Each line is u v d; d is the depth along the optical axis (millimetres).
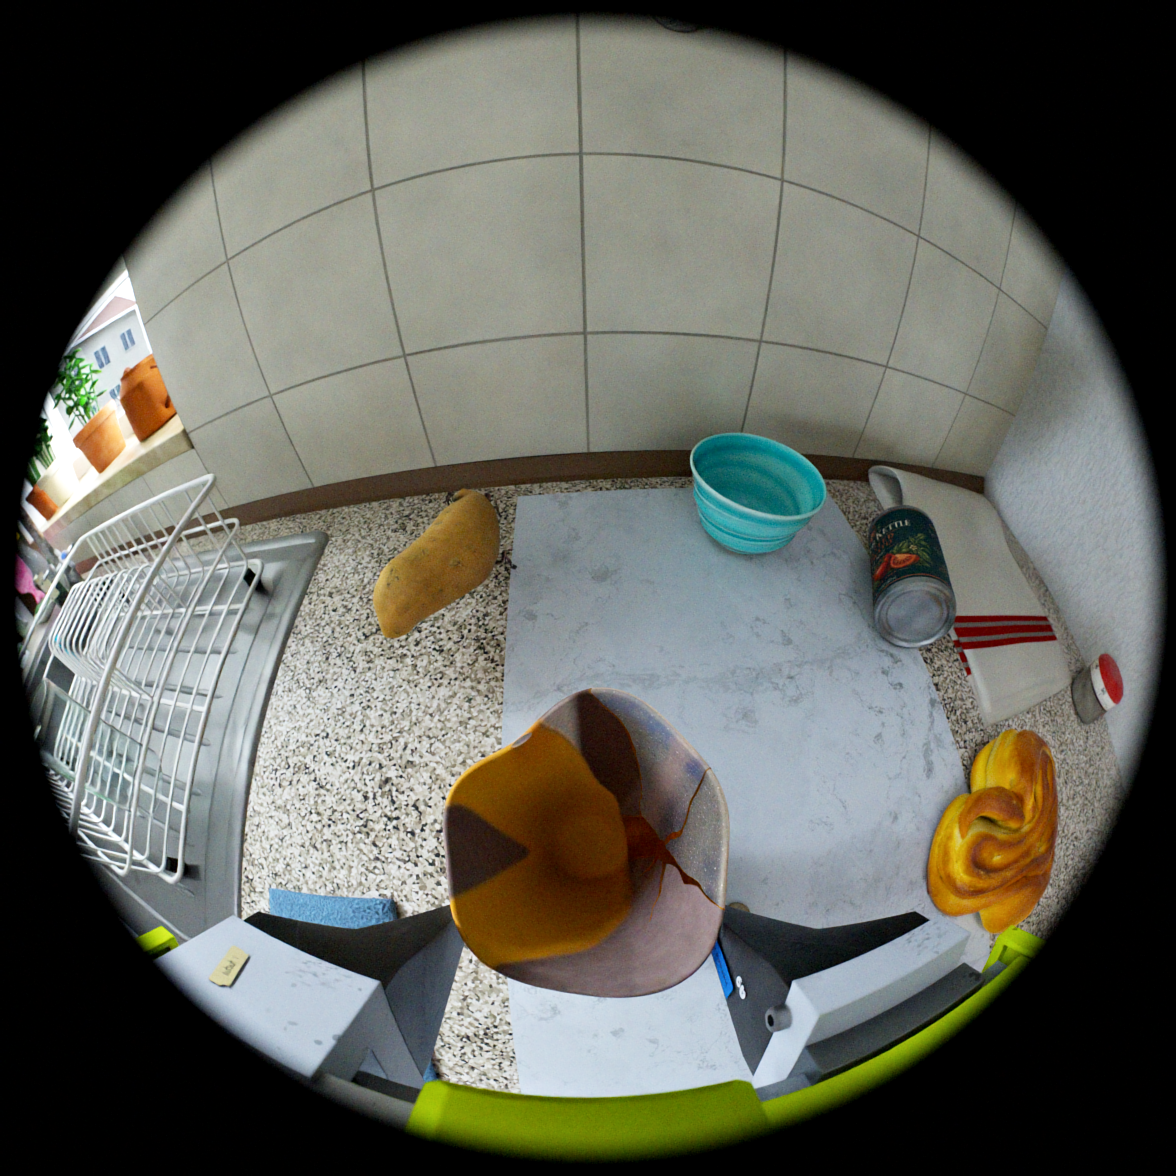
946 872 125
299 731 218
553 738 120
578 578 296
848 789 190
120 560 349
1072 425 195
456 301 243
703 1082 82
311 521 356
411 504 363
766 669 245
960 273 180
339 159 121
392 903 153
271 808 181
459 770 211
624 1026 114
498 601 288
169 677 236
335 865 166
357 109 88
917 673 234
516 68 90
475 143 141
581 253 223
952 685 226
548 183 176
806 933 56
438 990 55
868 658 245
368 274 209
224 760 193
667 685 241
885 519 269
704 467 300
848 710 222
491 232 203
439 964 61
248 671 242
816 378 305
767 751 211
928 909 126
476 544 233
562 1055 101
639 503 349
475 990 128
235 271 161
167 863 116
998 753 157
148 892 101
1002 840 111
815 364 293
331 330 237
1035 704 195
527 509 346
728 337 279
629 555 310
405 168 146
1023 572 299
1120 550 149
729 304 256
